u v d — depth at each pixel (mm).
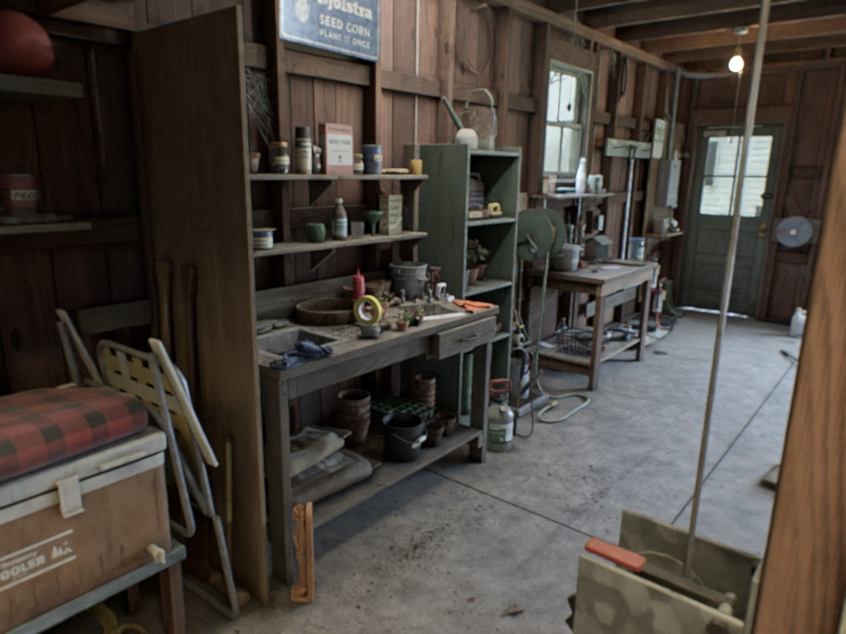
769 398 4269
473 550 2515
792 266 6306
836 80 5811
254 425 2019
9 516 1465
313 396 3174
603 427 3746
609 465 3261
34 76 1735
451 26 3399
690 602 387
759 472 3206
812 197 6093
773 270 6391
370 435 3143
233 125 1813
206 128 1904
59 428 1534
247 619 2114
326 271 3098
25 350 2089
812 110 5972
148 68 2061
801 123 6048
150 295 2287
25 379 2104
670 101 6517
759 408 4093
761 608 357
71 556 1598
